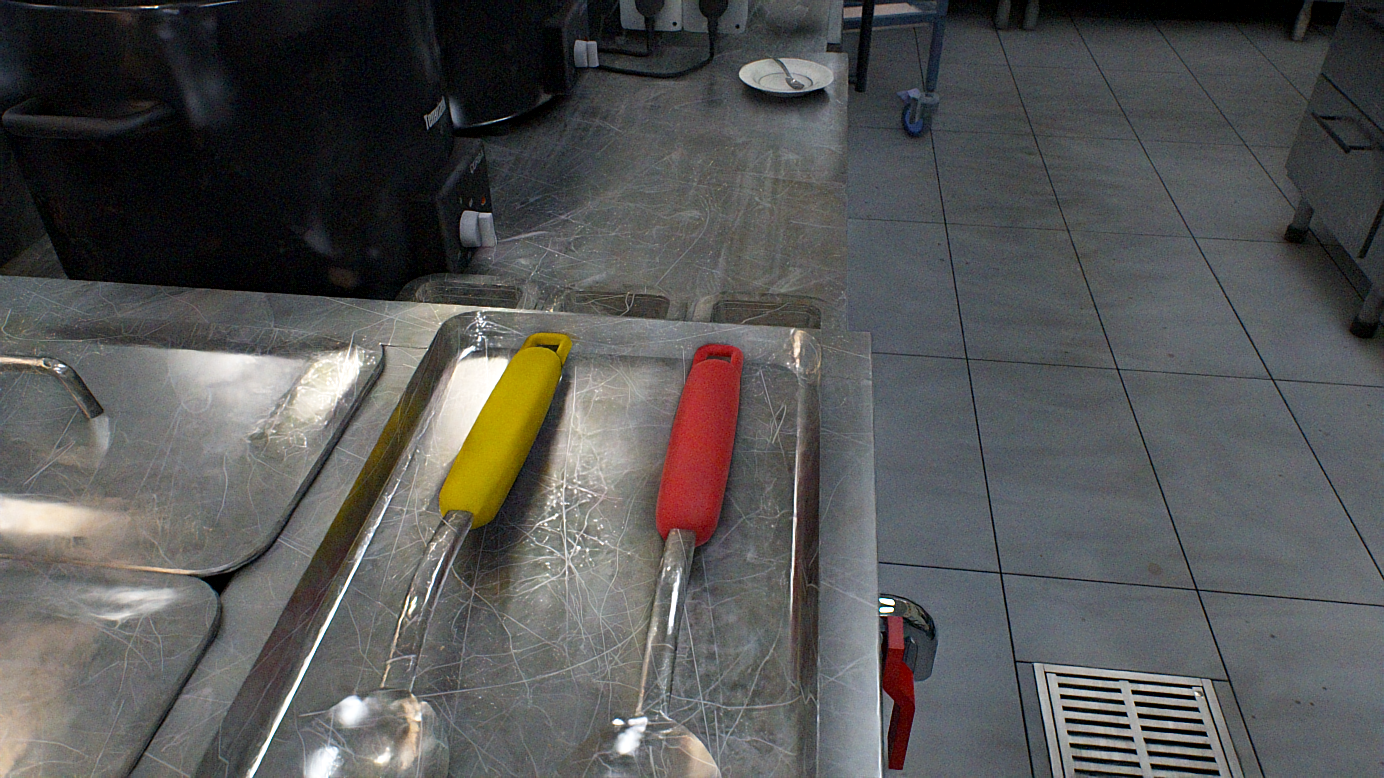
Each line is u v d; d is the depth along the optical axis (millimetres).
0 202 928
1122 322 2220
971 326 2206
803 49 1410
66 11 631
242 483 449
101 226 723
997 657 1500
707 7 1325
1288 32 3804
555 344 537
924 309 2260
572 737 356
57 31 637
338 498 455
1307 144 2349
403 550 428
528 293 775
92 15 631
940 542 1687
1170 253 2465
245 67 666
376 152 755
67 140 684
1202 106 3217
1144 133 3045
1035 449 1878
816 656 365
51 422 482
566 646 388
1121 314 2246
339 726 346
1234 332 2190
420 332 561
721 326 537
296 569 421
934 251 2469
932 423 1938
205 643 387
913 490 1788
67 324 557
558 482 462
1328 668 1486
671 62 1372
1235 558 1660
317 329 563
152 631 386
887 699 1441
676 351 542
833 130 1190
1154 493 1784
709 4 1322
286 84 685
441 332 533
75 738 348
